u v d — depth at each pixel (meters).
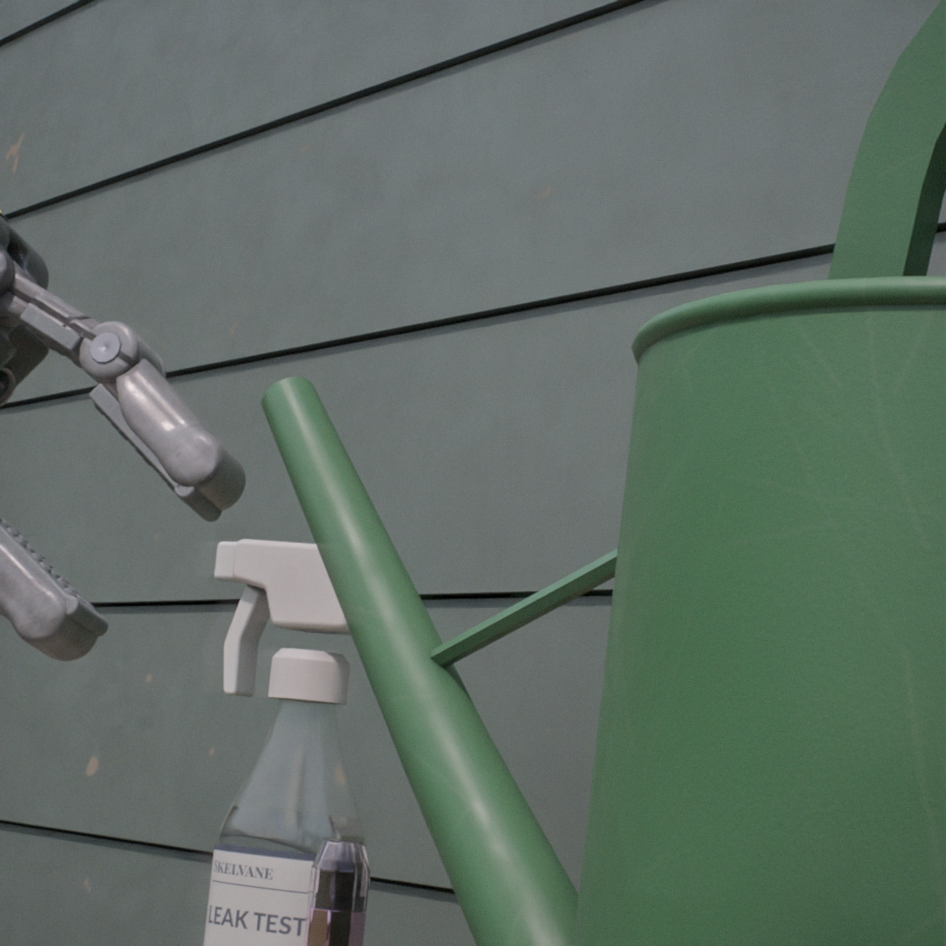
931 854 0.417
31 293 0.498
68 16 1.663
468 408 1.173
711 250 1.034
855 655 0.430
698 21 1.073
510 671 1.110
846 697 0.429
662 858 0.452
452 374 1.191
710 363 0.467
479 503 1.150
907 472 0.432
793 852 0.429
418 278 1.227
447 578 1.160
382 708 0.638
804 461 0.443
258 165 1.396
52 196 1.626
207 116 1.454
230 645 1.038
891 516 0.432
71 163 1.610
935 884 0.416
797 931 0.426
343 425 1.268
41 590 0.467
